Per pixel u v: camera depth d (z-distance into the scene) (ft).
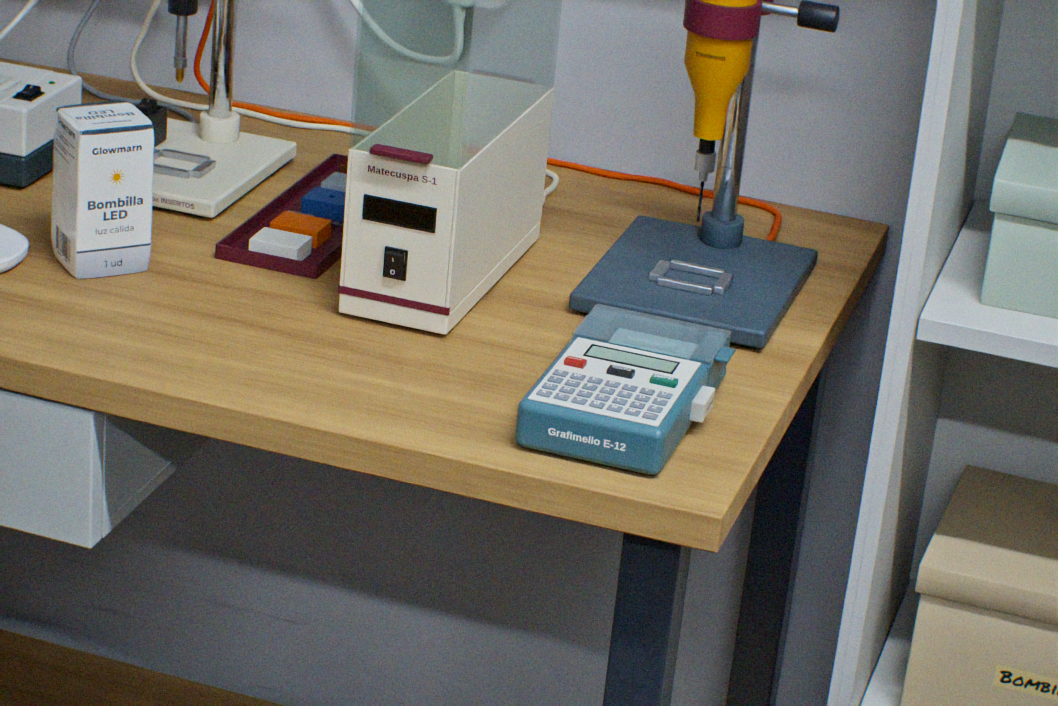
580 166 7.091
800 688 7.563
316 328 5.923
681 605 5.534
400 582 7.876
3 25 7.610
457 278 5.907
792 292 6.252
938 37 5.671
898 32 6.741
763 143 6.979
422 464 5.388
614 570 7.618
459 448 5.401
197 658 8.237
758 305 6.136
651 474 5.334
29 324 5.801
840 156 6.921
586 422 5.334
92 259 6.061
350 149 5.823
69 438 5.666
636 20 6.967
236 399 5.528
